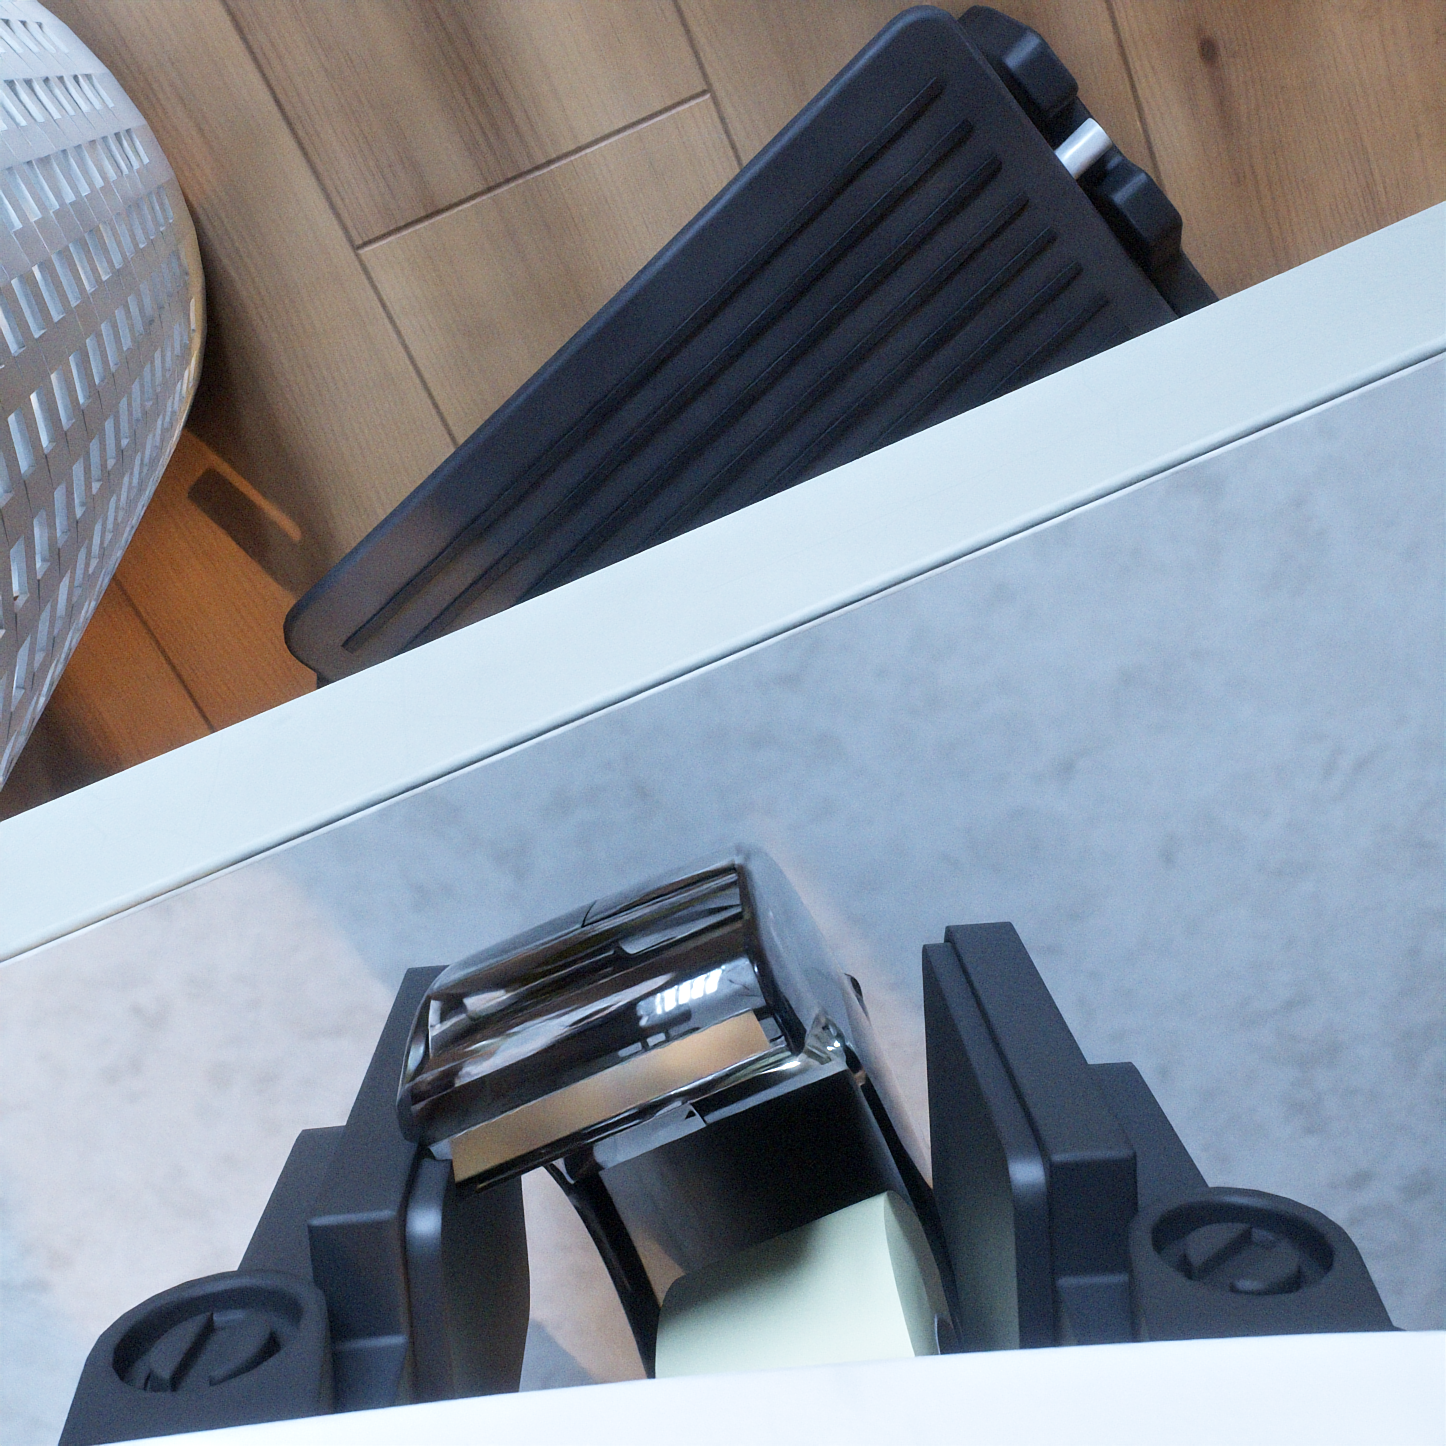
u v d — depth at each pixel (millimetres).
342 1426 62
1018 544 145
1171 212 770
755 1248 141
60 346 535
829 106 714
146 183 736
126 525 643
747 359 764
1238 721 154
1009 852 157
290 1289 97
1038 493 147
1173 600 148
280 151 820
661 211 846
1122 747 154
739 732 149
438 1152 107
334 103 815
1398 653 152
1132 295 797
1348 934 163
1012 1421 60
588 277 855
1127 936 161
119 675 913
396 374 865
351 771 155
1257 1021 166
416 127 822
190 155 818
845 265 752
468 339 861
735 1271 137
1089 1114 106
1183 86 847
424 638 797
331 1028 157
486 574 787
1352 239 884
